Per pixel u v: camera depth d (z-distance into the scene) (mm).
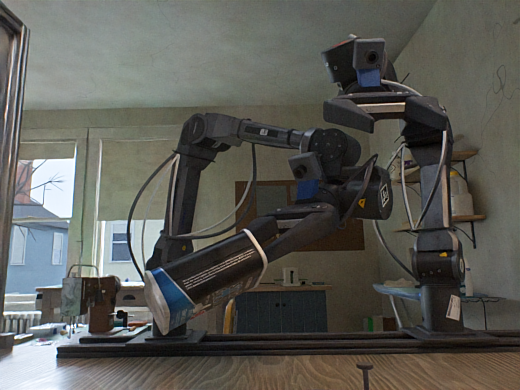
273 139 656
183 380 561
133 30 2968
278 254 424
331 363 639
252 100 4294
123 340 797
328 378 557
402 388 507
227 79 3792
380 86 517
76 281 1658
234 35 3062
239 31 3011
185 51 3277
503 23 2005
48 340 1773
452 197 2252
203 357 697
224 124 715
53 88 3903
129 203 4216
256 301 3507
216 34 3044
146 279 373
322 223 461
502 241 2050
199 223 4174
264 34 3058
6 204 865
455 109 2493
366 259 4095
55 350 781
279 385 530
